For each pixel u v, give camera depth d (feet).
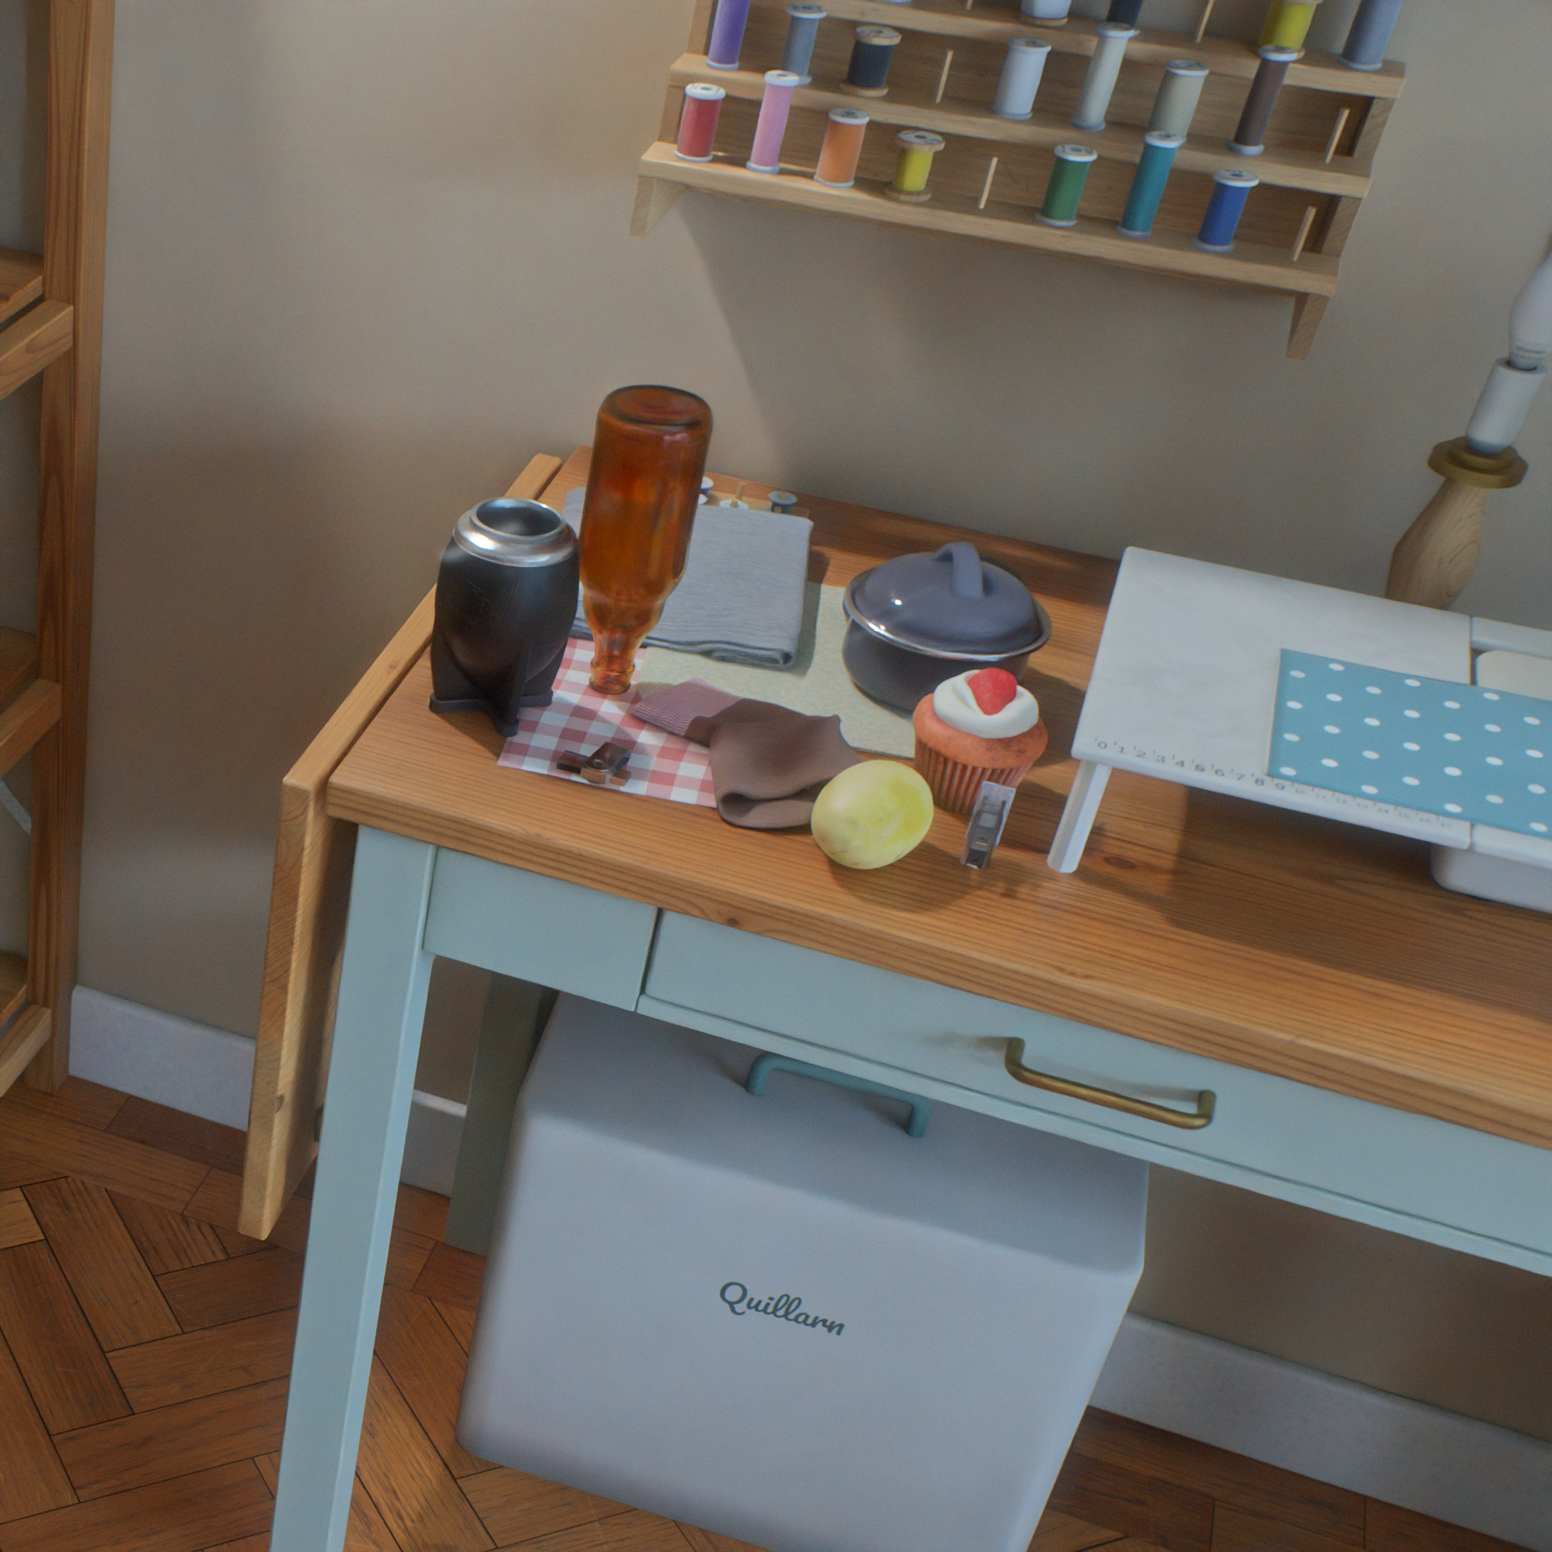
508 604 4.482
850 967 4.381
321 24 5.585
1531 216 4.863
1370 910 4.356
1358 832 4.573
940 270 5.338
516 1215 5.956
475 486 6.054
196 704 6.758
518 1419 6.341
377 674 4.921
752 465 5.741
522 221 5.644
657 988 4.573
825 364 5.546
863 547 5.457
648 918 4.503
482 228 5.690
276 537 6.362
